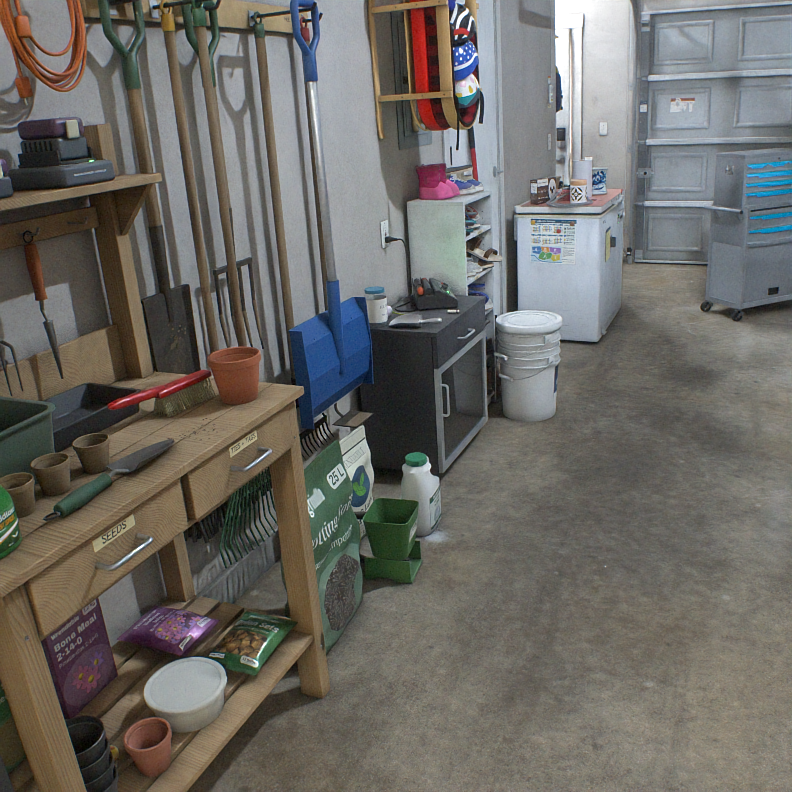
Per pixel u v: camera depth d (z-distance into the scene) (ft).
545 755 6.193
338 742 6.471
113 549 4.376
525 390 12.406
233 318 7.801
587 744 6.268
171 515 4.812
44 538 4.053
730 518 9.404
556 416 12.748
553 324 12.054
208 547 8.053
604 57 21.940
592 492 10.263
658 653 7.236
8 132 5.430
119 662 6.506
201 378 5.839
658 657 7.184
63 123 5.174
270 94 7.974
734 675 6.877
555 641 7.510
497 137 15.342
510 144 16.177
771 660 7.017
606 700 6.718
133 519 4.503
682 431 11.874
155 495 4.662
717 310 18.071
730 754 6.045
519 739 6.373
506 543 9.234
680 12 20.711
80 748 4.981
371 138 10.504
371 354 9.392
